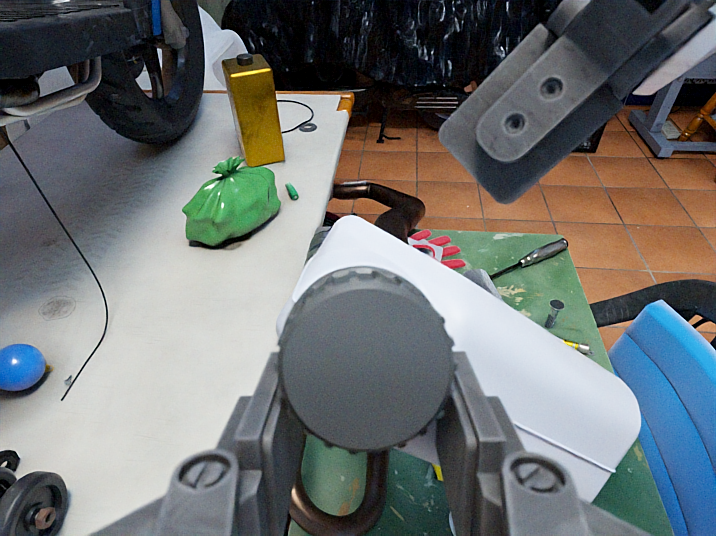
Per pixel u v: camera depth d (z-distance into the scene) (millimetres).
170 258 772
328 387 97
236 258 766
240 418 109
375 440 98
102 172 991
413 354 97
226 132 1113
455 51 2192
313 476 554
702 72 2318
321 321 96
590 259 1851
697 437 600
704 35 115
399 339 96
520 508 75
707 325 1583
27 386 569
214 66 1646
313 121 1142
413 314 96
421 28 2150
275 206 830
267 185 800
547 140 128
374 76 2234
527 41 125
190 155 1034
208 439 531
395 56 2196
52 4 653
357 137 2696
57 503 464
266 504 95
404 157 2505
